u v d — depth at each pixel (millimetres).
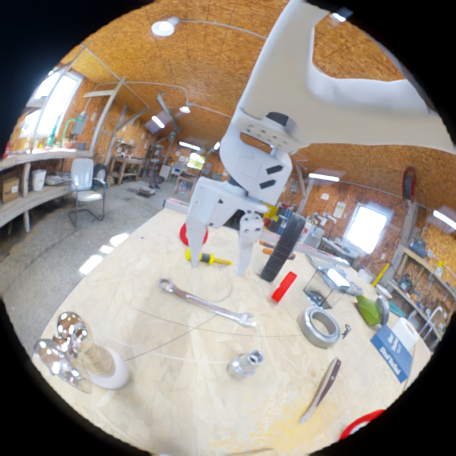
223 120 3027
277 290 248
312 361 142
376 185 2100
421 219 1049
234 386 97
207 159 8716
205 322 177
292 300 295
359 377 86
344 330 221
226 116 2735
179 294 201
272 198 125
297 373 121
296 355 154
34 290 311
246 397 84
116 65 733
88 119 1608
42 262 564
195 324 168
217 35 501
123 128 3285
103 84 1192
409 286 973
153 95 2107
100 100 1572
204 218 123
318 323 236
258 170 114
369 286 606
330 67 507
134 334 115
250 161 110
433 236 708
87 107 1329
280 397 85
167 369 95
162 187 5813
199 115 3062
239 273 177
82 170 1389
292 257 528
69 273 771
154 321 145
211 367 116
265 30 349
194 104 2438
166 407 51
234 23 310
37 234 680
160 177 4703
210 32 454
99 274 158
